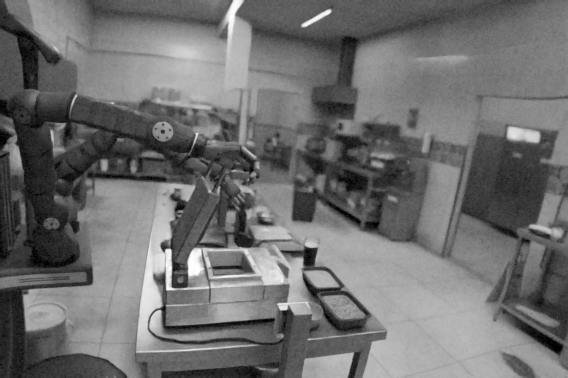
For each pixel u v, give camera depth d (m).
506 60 3.484
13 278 0.940
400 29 5.428
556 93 2.976
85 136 5.972
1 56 2.247
